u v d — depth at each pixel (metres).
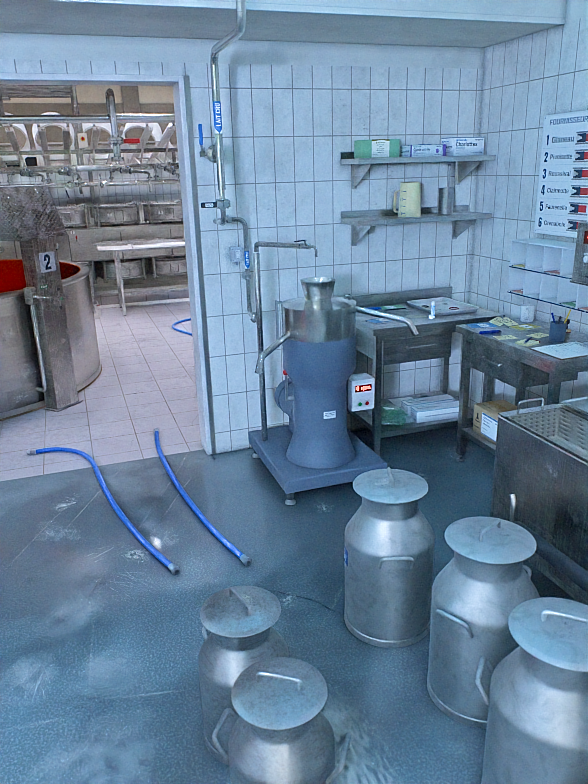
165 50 3.430
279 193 3.849
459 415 3.923
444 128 4.062
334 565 2.996
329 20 3.120
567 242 3.525
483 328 3.678
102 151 9.866
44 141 9.084
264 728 1.558
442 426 4.033
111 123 3.834
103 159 10.637
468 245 4.364
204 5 2.798
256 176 3.777
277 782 1.591
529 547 2.007
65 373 5.091
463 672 2.071
